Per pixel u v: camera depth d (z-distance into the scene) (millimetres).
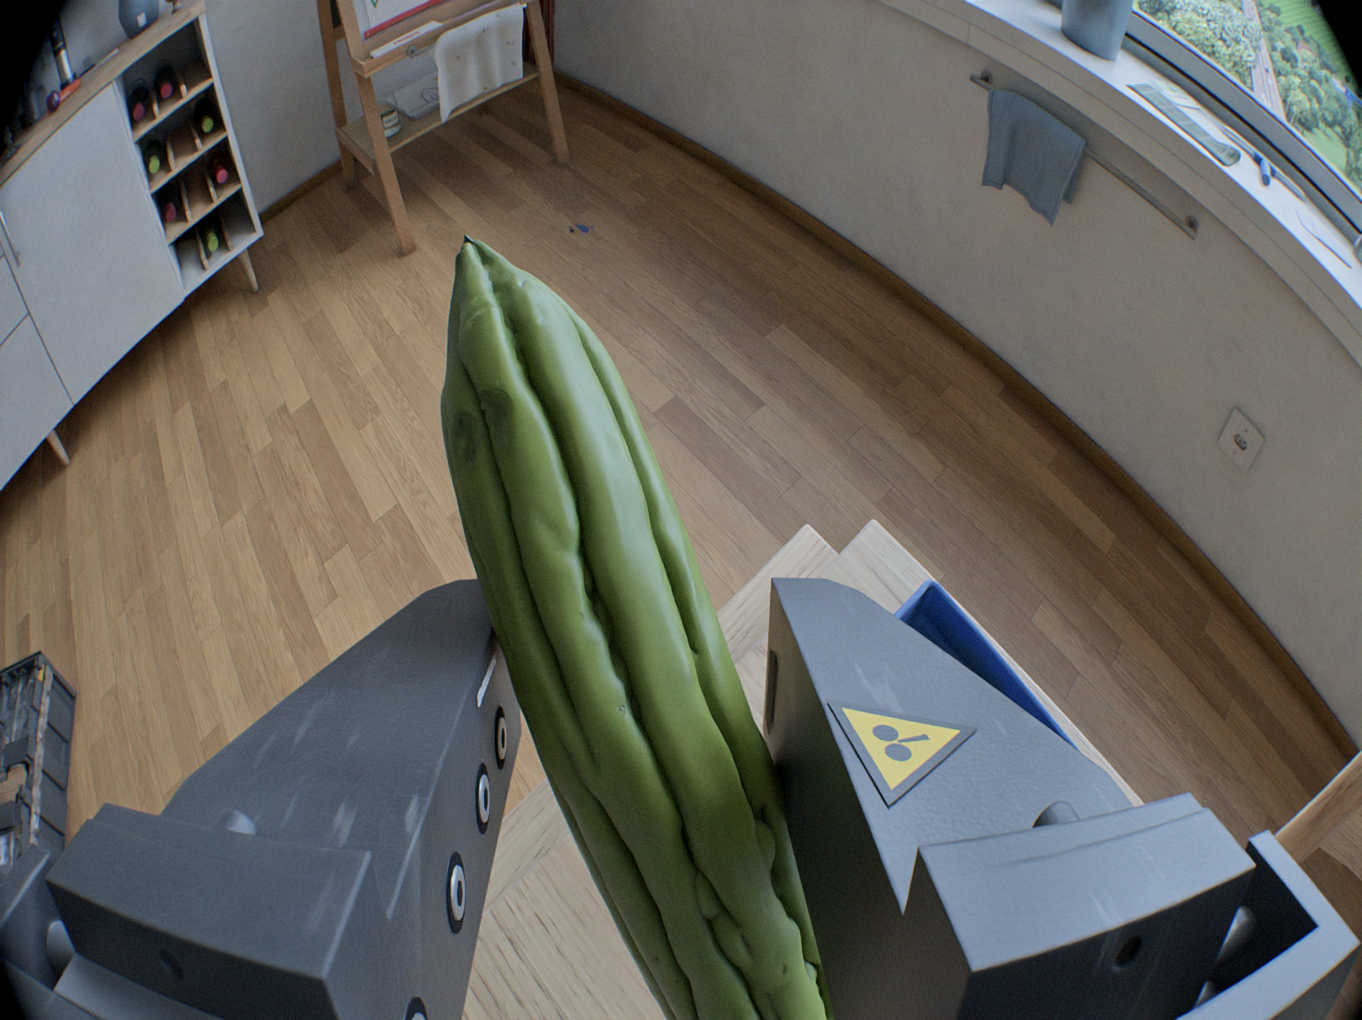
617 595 97
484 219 1885
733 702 106
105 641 1175
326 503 1365
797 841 100
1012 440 1451
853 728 82
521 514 94
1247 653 1163
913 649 101
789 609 112
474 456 97
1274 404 964
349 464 1418
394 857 60
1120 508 1360
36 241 1060
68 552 1302
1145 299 1140
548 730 100
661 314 1641
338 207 2000
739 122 1833
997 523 1336
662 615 99
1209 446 1142
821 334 1608
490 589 101
